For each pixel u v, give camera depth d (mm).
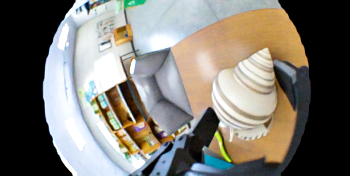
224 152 178
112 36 2891
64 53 933
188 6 729
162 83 948
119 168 3014
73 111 1609
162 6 1023
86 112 2482
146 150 1716
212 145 228
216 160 202
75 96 2019
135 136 1948
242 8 338
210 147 244
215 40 106
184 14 848
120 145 1576
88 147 1675
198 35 124
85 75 2415
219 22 85
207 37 113
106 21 2480
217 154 224
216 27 93
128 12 2527
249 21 52
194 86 192
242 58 86
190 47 151
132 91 1379
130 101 1881
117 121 1499
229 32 83
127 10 2556
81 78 2290
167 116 887
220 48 106
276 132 57
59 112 647
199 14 707
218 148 207
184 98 830
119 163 3186
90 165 1046
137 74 906
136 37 2735
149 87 1136
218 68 125
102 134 2910
